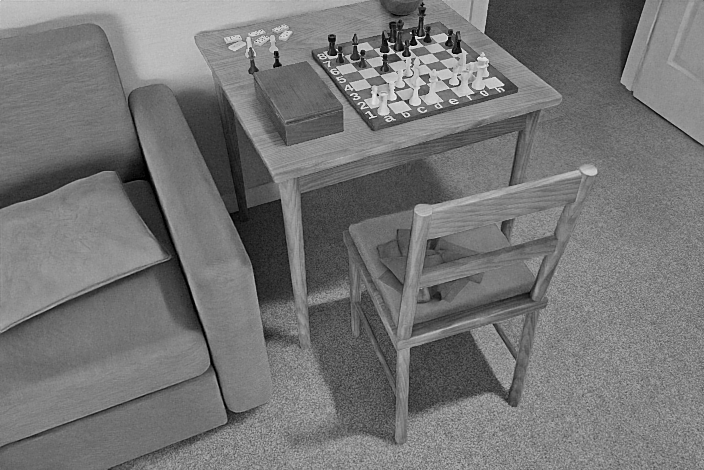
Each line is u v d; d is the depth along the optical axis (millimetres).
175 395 1607
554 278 2224
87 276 1550
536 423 1831
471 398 1891
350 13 2062
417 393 1904
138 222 1662
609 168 2653
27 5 1747
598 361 1979
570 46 3386
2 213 1646
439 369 1963
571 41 3424
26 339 1507
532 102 1683
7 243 1559
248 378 1695
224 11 1978
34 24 1784
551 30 3515
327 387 1922
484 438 1800
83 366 1453
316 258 2303
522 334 1683
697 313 2109
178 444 1796
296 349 2021
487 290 1567
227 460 1761
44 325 1535
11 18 1752
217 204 1585
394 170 2658
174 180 1643
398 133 1591
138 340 1501
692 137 2779
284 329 2078
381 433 1813
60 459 1583
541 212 2466
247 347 1611
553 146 2765
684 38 2680
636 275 2230
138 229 1646
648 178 2605
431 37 1908
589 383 1924
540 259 2289
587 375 1944
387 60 1755
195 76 2075
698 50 2632
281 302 2159
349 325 2087
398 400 1666
